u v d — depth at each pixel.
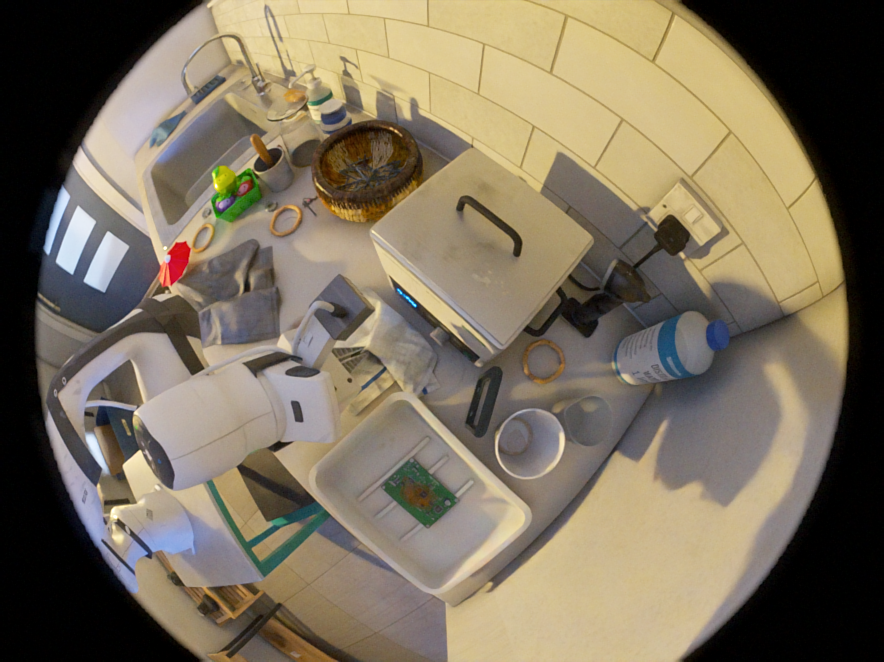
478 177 0.351
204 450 0.186
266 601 1.103
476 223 0.338
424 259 0.328
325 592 1.153
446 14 0.261
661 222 0.308
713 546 0.144
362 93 0.562
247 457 1.004
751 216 0.196
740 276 0.264
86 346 0.127
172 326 0.227
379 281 0.533
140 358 0.204
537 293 0.322
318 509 1.063
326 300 0.272
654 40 0.130
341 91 0.600
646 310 0.488
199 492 0.461
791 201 0.119
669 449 0.336
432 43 0.331
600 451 0.475
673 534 0.212
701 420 0.309
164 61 0.374
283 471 0.999
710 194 0.234
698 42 0.081
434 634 1.102
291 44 0.494
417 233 0.335
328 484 0.446
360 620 1.115
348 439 0.436
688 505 0.226
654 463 0.345
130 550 0.192
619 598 0.195
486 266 0.327
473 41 0.291
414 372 0.478
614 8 0.124
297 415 0.263
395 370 0.466
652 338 0.386
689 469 0.269
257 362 0.265
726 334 0.275
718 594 0.081
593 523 0.359
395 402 0.454
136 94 0.380
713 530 0.161
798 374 0.150
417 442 0.477
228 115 0.786
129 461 0.457
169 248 0.555
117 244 1.025
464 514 0.452
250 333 0.497
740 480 0.172
